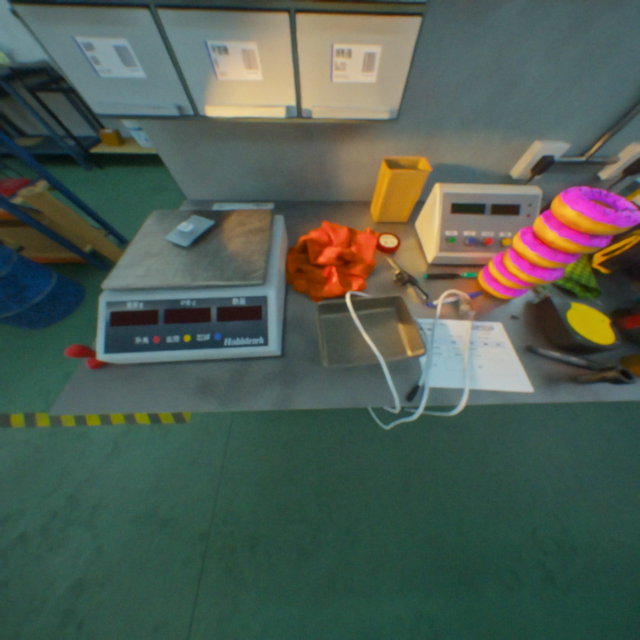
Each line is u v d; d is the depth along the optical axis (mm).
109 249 1509
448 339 387
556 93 431
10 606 734
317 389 334
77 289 1437
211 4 248
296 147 509
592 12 342
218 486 922
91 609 734
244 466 963
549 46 373
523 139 505
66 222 1267
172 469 952
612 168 552
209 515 871
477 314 420
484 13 340
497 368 358
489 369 357
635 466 991
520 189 452
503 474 965
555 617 743
